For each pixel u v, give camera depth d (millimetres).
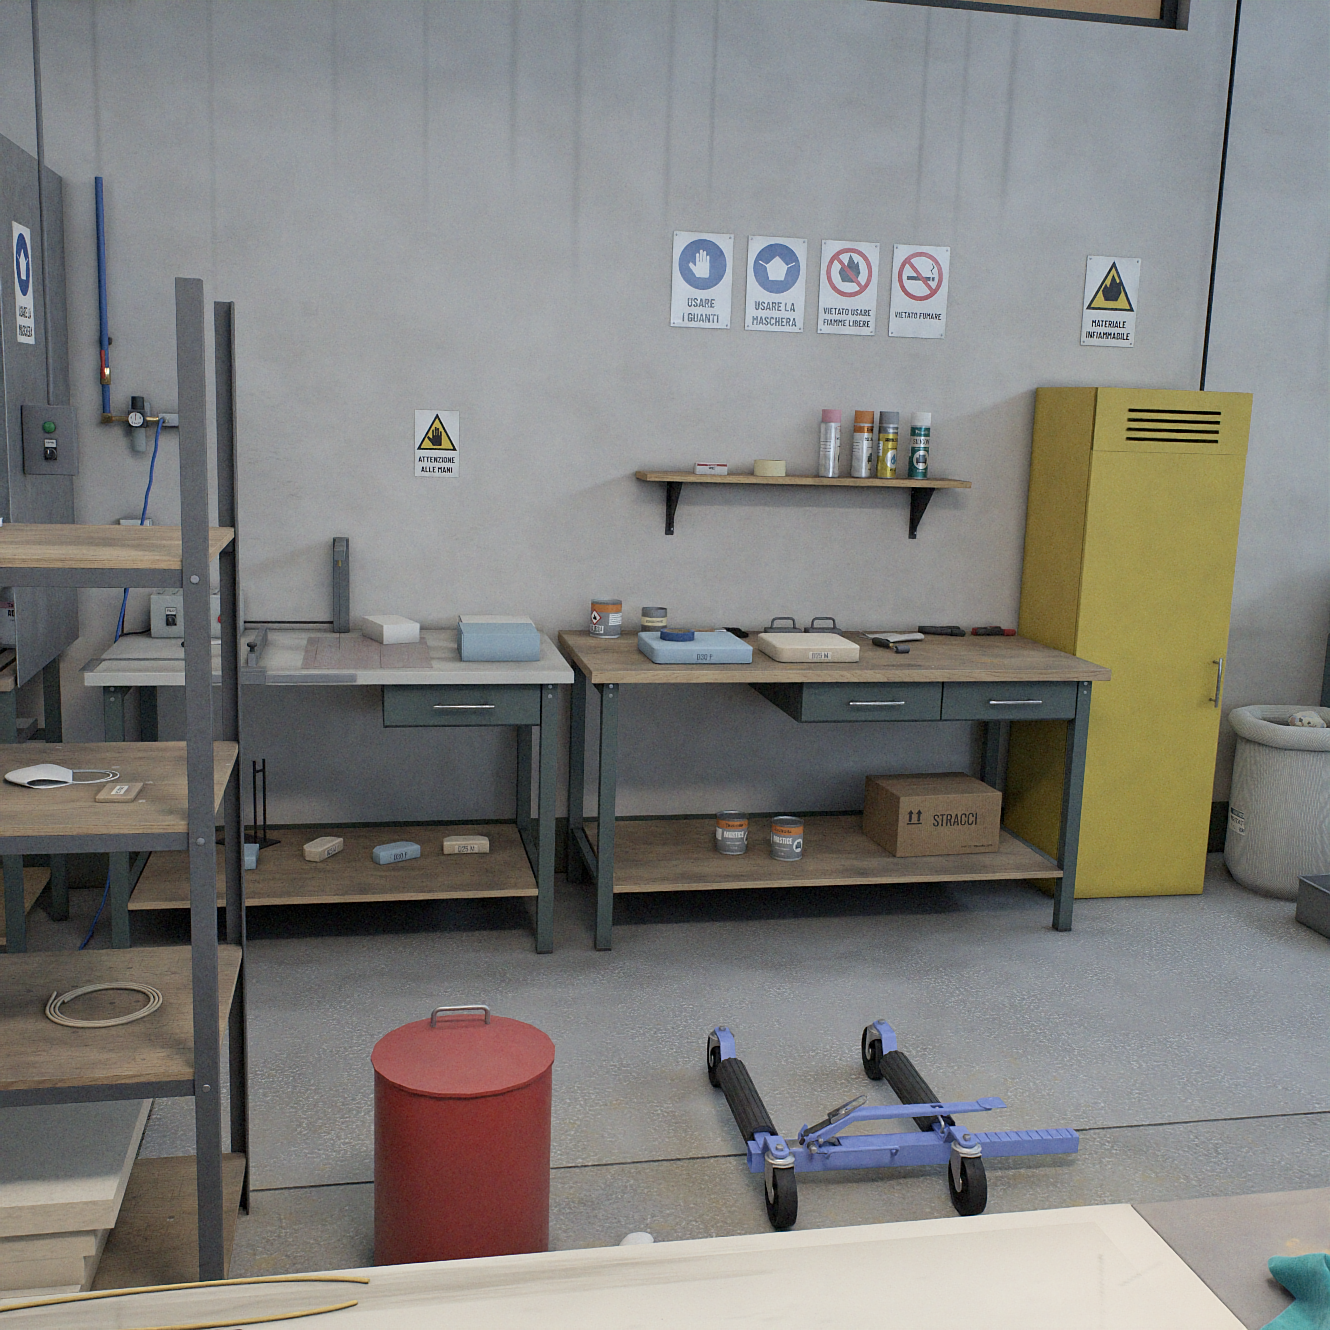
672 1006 3937
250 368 4523
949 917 4710
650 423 4804
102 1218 2331
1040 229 4955
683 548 4901
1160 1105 3464
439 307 4604
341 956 4208
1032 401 5058
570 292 4677
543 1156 2629
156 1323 1181
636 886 4300
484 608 4802
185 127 4365
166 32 4310
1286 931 4689
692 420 4830
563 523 4804
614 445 4793
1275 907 4919
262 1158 3085
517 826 4842
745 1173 3091
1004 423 5052
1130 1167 3172
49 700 4290
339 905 4627
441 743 4852
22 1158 2441
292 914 4533
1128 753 4871
